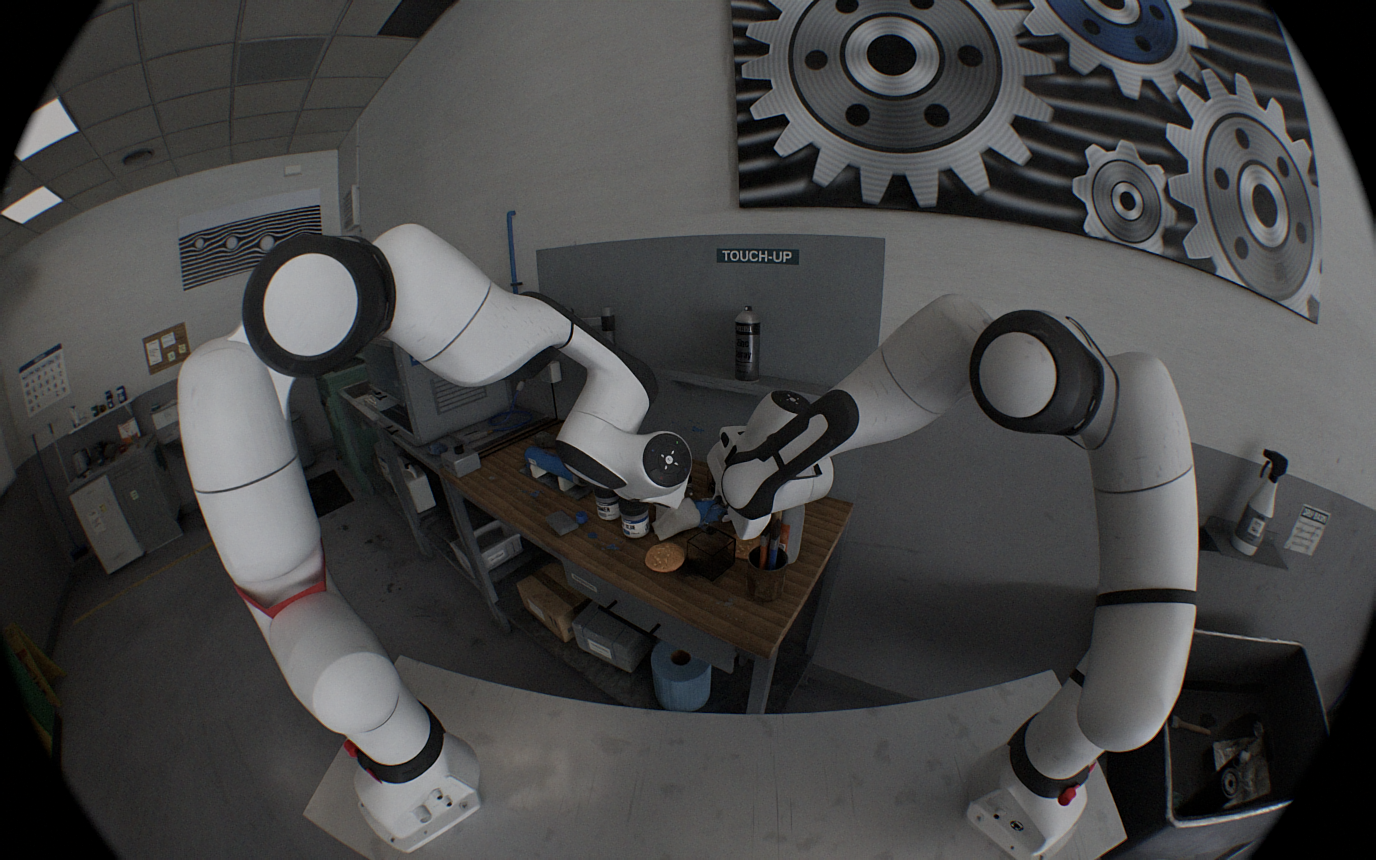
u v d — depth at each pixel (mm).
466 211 1742
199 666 982
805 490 591
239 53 763
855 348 989
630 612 926
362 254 229
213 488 182
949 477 955
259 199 2318
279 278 175
